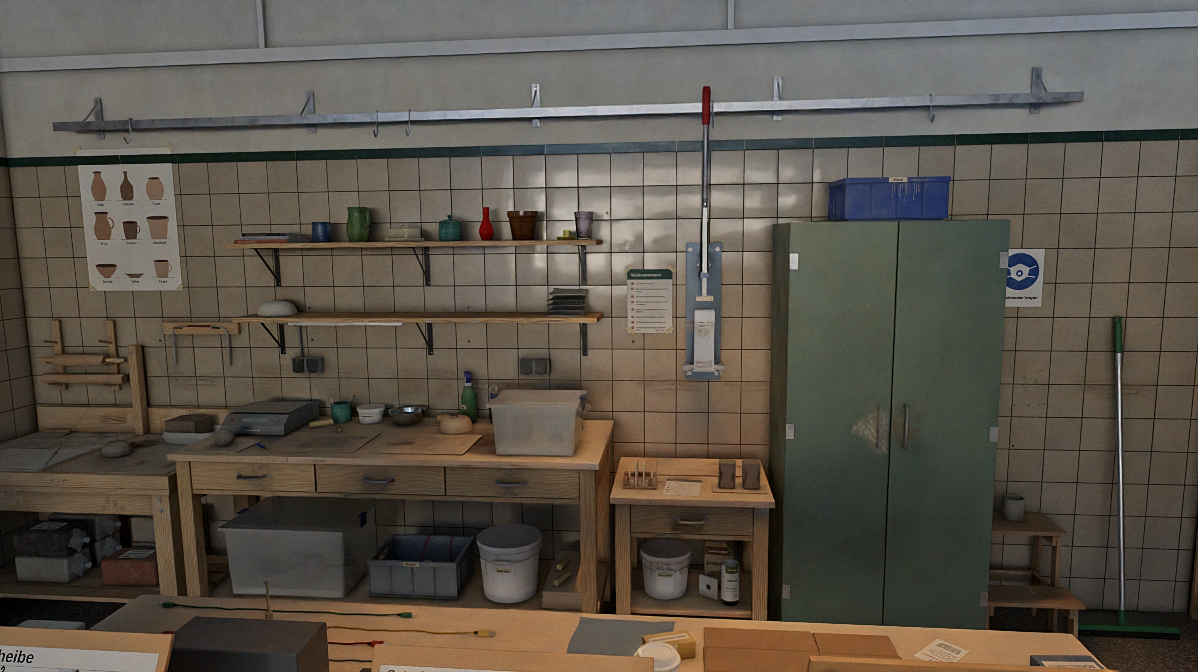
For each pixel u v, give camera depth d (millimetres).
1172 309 3332
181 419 3713
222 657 1507
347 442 3283
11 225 3845
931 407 2941
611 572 3774
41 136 3786
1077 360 3403
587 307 3608
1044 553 3534
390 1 3514
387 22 3528
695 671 1678
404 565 3288
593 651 1763
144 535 3710
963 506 2979
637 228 3533
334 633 1858
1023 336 3414
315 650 1565
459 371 3718
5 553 3816
